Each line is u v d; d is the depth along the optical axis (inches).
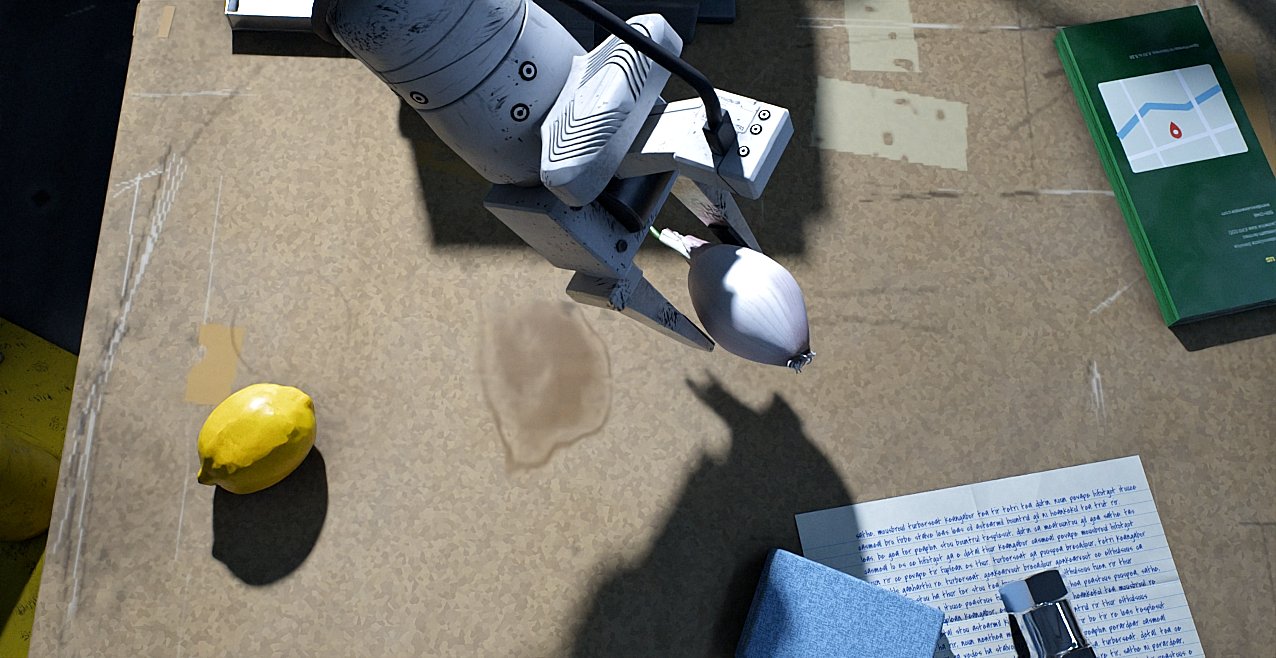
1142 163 30.38
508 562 26.66
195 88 30.25
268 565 26.34
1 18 69.75
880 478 27.80
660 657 26.15
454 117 20.47
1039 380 28.86
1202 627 27.05
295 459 25.86
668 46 20.30
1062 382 28.87
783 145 19.23
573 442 27.66
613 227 22.60
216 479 25.51
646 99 20.09
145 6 30.98
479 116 20.38
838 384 28.53
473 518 26.95
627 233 22.86
